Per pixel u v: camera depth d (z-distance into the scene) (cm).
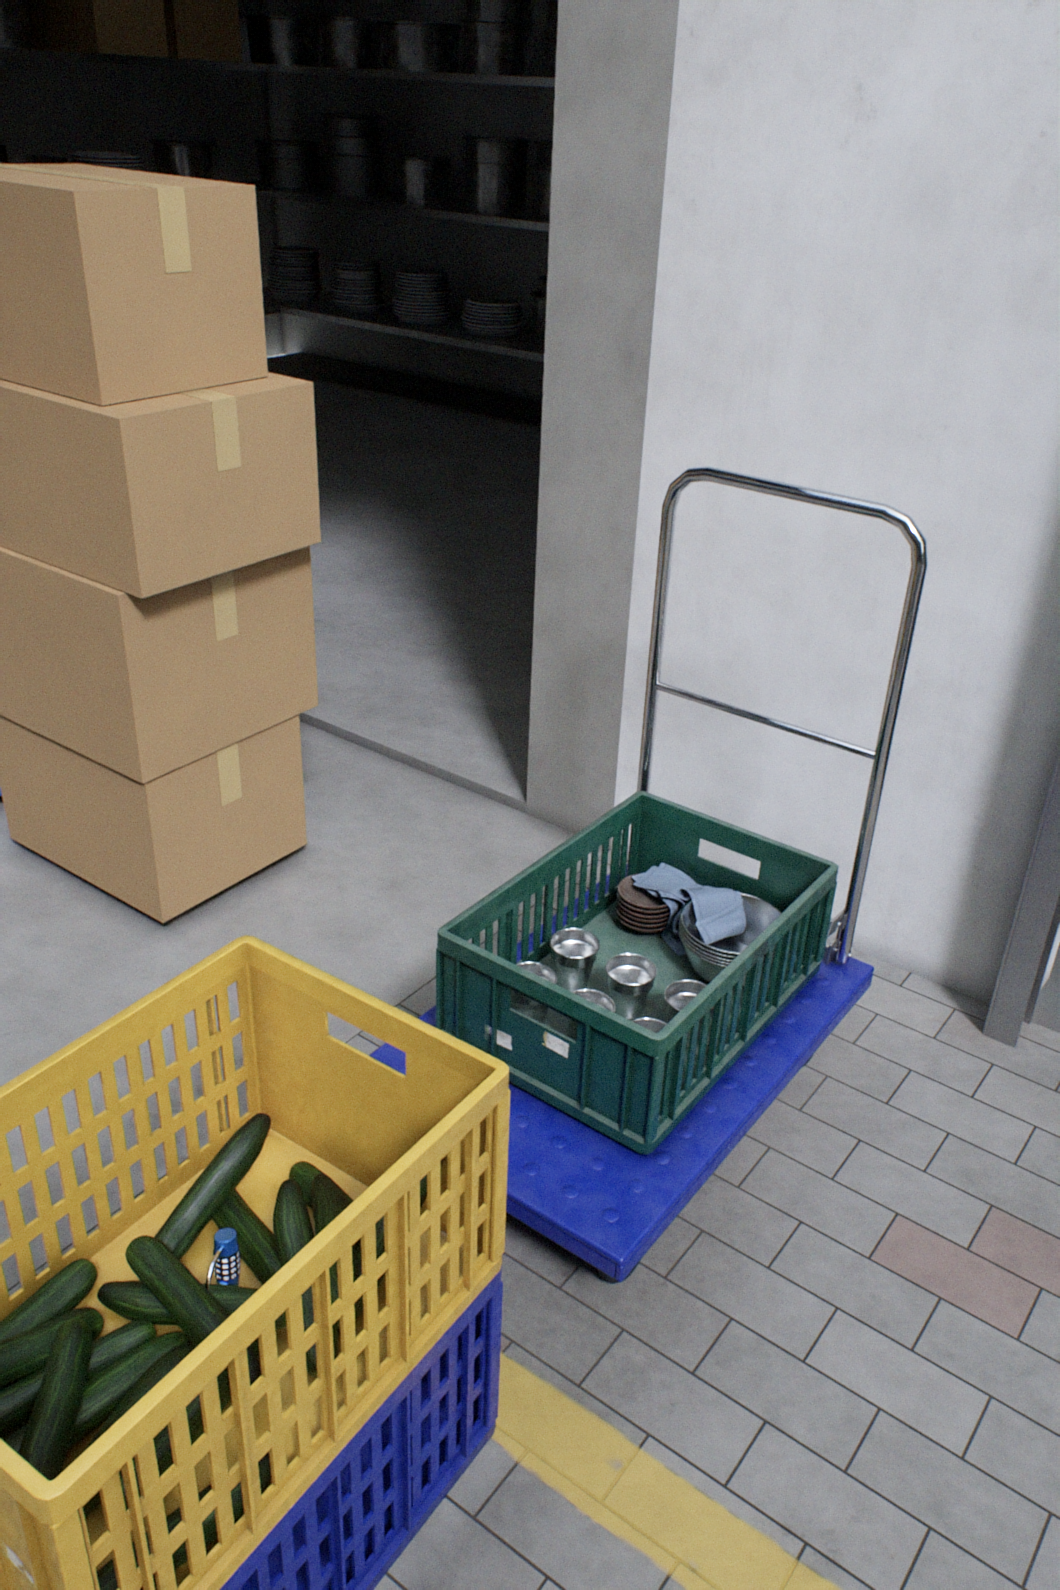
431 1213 117.2
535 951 193.6
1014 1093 201.0
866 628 207.6
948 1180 184.2
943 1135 192.2
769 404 203.1
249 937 136.7
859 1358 157.7
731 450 210.1
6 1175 117.9
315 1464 111.8
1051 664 191.8
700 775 239.3
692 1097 169.0
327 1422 112.8
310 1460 111.9
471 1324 132.9
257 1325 96.7
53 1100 119.9
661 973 194.8
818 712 218.9
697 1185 162.5
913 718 208.7
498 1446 145.6
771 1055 181.3
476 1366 142.5
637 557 229.3
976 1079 203.5
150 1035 128.3
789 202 189.4
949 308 181.5
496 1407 144.3
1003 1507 142.2
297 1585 130.4
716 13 185.8
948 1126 193.9
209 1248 133.3
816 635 213.6
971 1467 146.1
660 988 191.5
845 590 207.3
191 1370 91.3
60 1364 112.5
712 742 234.7
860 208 183.7
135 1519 91.7
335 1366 110.8
